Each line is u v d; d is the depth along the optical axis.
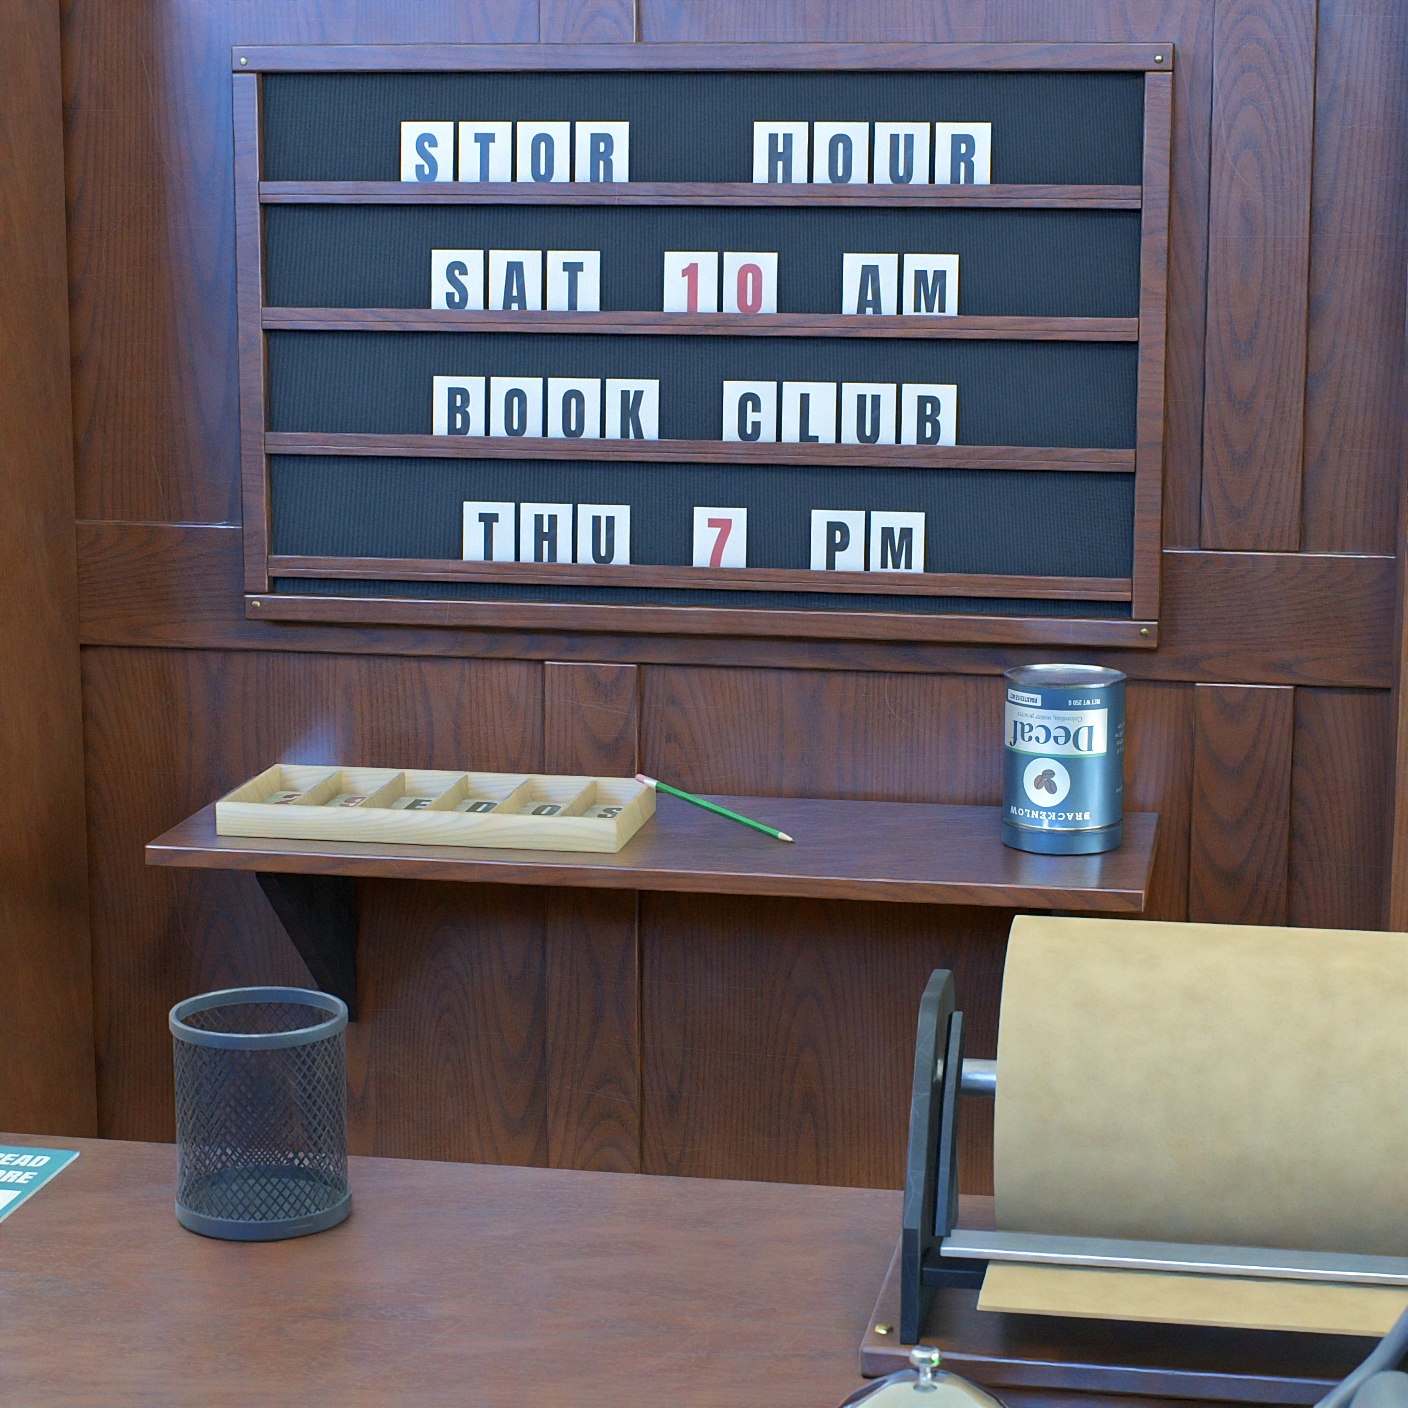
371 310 2.892
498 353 2.892
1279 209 2.759
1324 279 2.774
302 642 2.999
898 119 2.786
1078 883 2.608
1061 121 2.760
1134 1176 1.270
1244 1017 1.267
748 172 2.819
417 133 2.865
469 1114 3.068
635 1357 1.307
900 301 2.815
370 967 3.059
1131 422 2.797
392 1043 3.069
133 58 2.938
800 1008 2.986
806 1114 3.004
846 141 2.794
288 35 2.907
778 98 2.802
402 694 3.003
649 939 3.001
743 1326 1.340
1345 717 2.841
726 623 2.884
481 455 2.898
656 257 2.849
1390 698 2.810
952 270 2.798
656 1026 3.016
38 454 2.918
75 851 3.044
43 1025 2.978
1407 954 1.284
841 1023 2.981
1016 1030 1.279
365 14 2.890
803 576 2.863
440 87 2.857
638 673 2.949
